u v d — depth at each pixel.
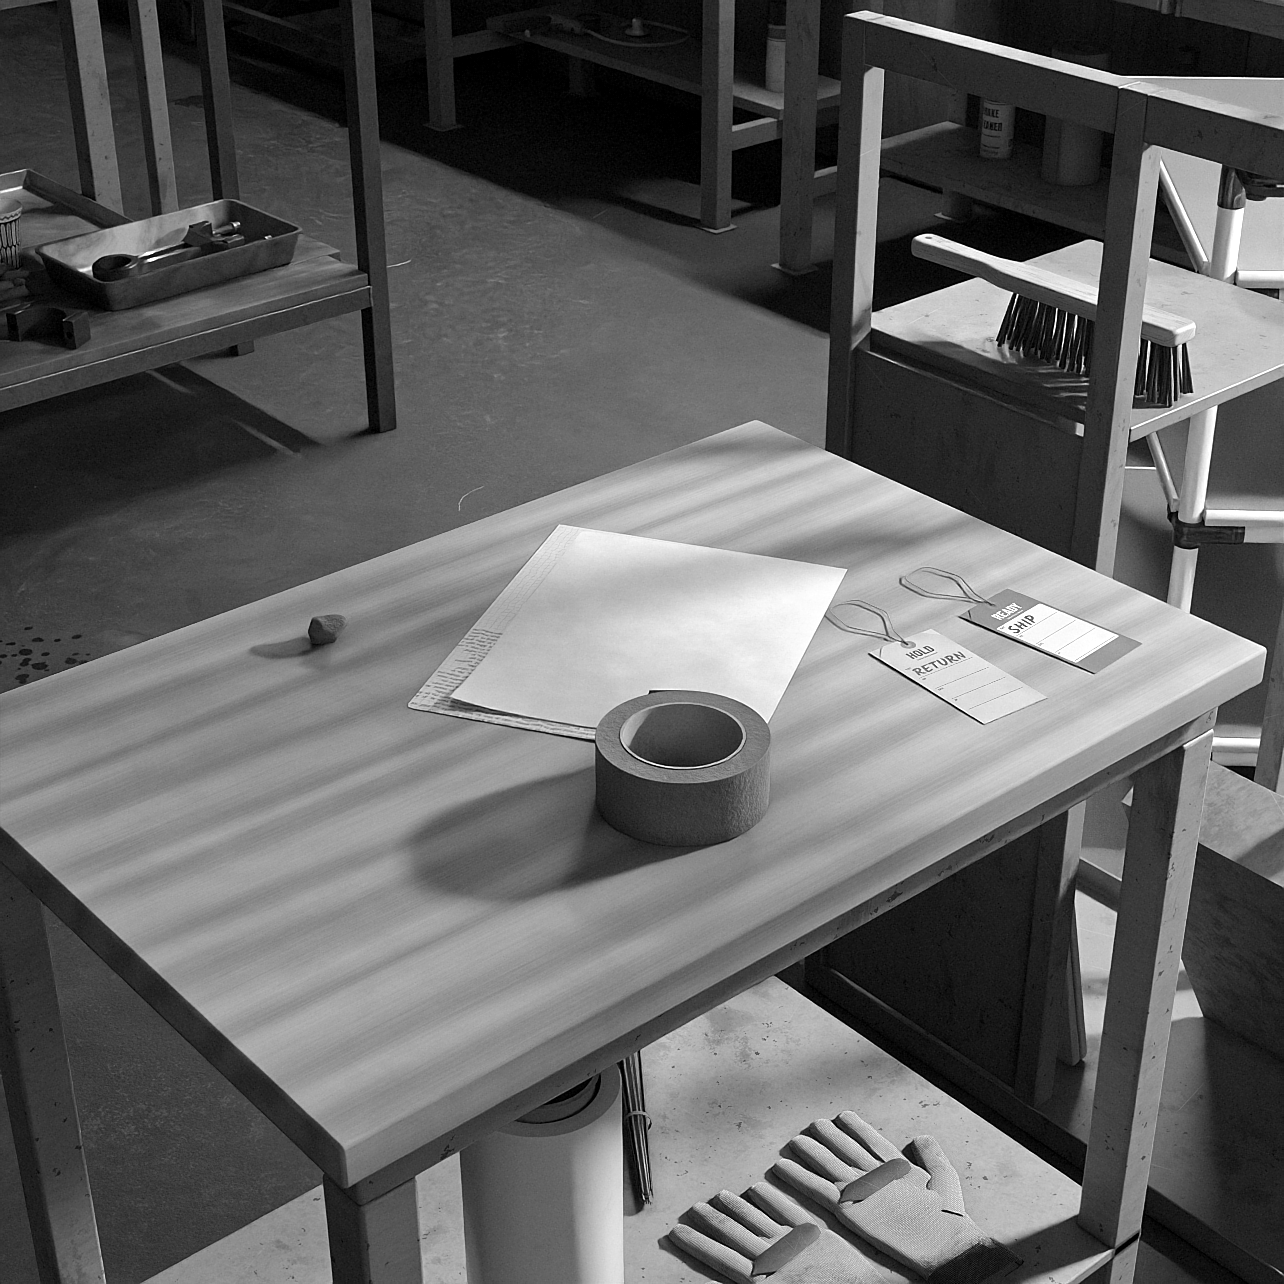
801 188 4.560
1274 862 2.095
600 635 1.606
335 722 1.504
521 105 5.746
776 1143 1.964
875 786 1.434
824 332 4.359
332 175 5.236
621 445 3.894
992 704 1.522
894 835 1.385
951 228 4.899
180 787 1.434
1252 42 4.337
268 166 5.297
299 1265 1.837
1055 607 1.644
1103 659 1.576
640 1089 2.003
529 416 4.005
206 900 1.327
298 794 1.427
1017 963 2.286
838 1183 1.907
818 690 1.540
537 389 4.113
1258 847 2.112
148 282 3.642
